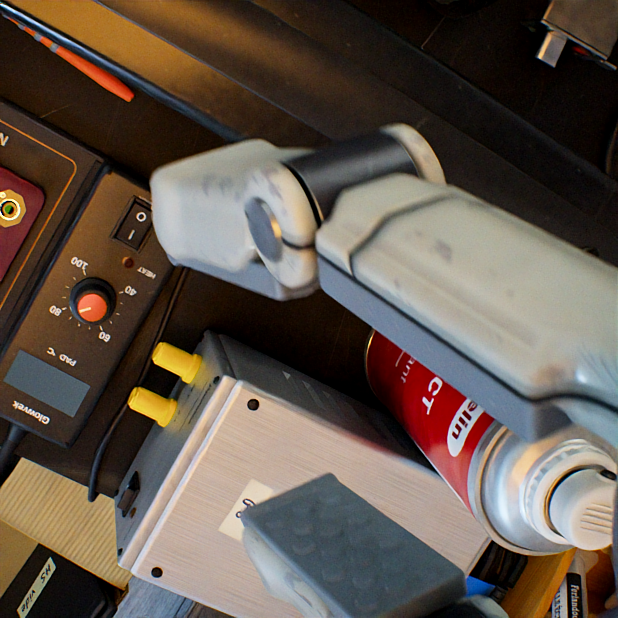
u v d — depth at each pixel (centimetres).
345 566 12.6
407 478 48.1
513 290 7.2
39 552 130.5
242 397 45.5
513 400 6.9
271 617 48.6
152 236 49.2
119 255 49.1
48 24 21.8
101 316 48.2
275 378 49.3
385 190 9.0
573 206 25.2
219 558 47.3
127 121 50.3
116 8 21.9
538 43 53.4
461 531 49.4
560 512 36.3
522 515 38.5
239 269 10.9
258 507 14.4
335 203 9.2
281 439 46.4
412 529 48.8
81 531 112.8
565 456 37.4
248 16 22.5
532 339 6.8
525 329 6.9
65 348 49.7
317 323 54.9
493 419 39.6
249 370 47.9
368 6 51.2
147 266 49.5
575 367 6.6
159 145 51.0
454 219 8.3
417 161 9.6
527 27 53.0
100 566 114.2
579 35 50.6
